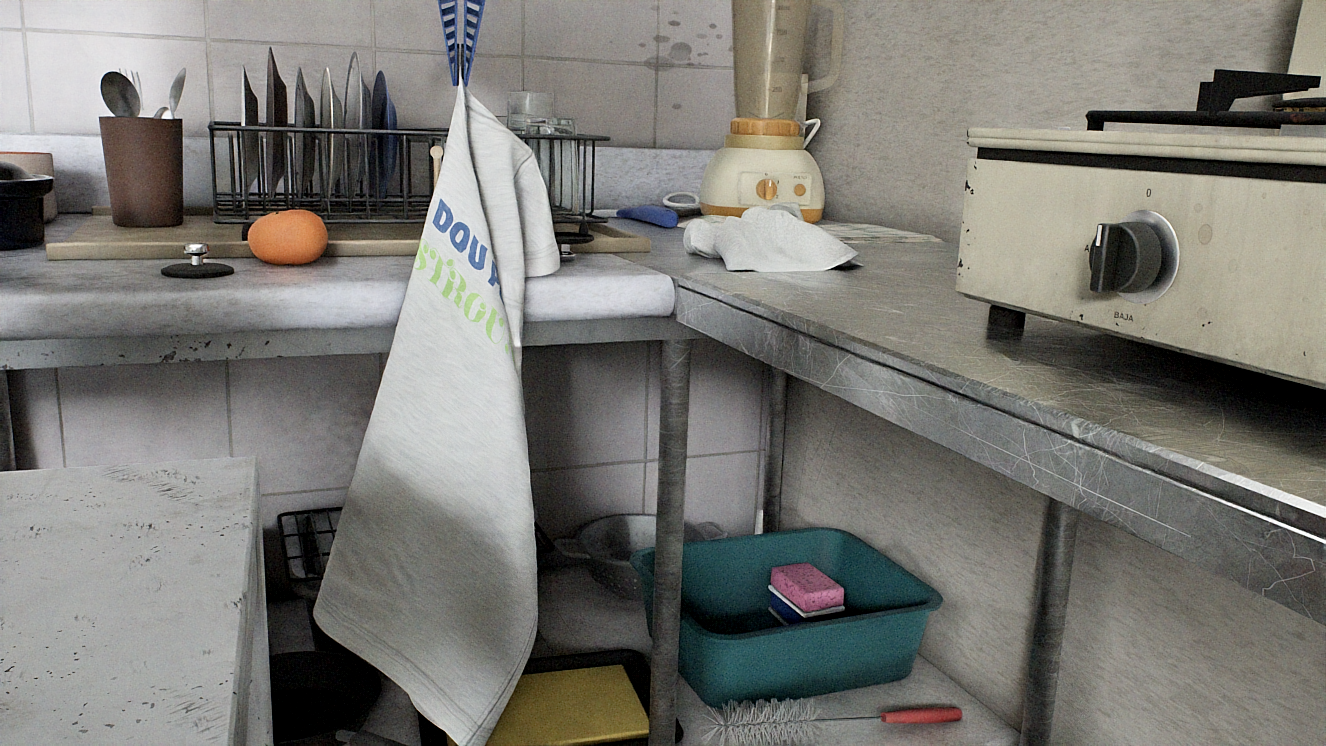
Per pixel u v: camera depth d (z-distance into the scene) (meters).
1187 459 0.477
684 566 1.571
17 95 1.350
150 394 1.484
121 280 0.882
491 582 0.933
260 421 1.546
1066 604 1.197
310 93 1.475
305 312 0.889
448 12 0.854
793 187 1.458
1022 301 0.736
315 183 1.485
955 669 1.445
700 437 1.818
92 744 0.305
